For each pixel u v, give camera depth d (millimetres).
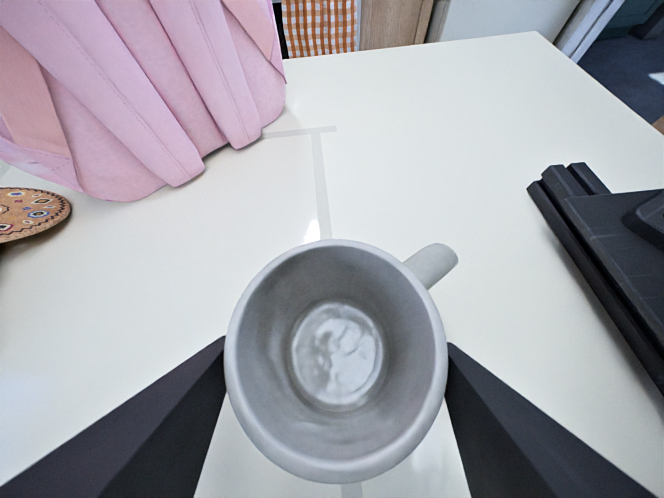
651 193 164
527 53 336
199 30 173
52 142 168
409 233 202
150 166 207
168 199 239
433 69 331
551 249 187
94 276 200
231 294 185
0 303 193
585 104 272
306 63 362
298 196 231
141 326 177
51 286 198
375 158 250
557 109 271
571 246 180
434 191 223
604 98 275
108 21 148
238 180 247
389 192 226
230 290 186
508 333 159
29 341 176
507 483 51
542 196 200
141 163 216
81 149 182
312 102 310
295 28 1167
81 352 170
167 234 217
